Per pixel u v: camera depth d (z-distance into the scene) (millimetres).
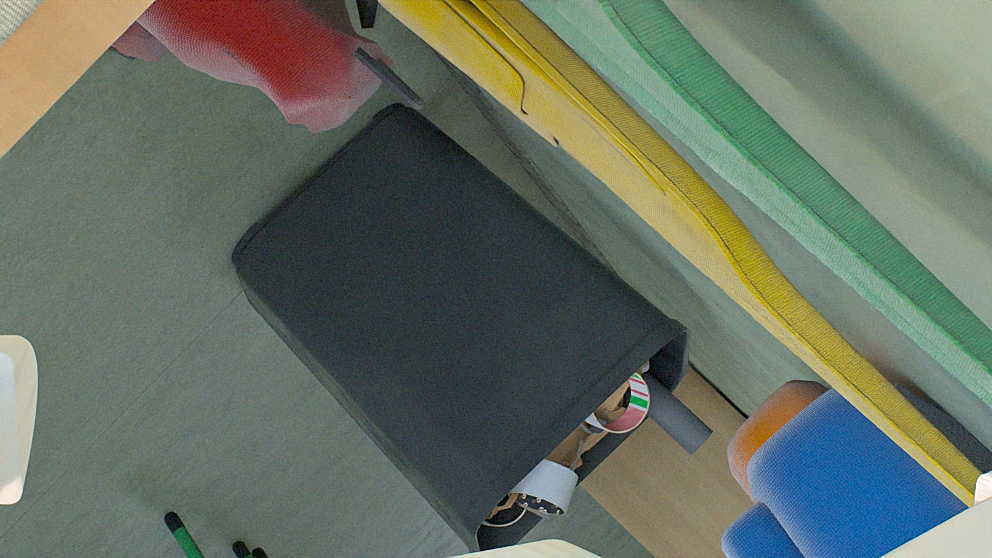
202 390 3868
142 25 2239
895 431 1711
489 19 1666
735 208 2218
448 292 3476
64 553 3937
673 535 5565
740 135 1095
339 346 3470
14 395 184
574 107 1650
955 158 1232
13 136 731
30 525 3738
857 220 1096
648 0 1097
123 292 3368
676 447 5597
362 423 3585
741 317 3248
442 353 3448
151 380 3678
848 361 1661
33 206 2983
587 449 3649
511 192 3544
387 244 3504
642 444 5611
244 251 3530
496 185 3539
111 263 3270
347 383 3477
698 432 3630
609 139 1642
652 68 1086
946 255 1504
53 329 3285
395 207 3521
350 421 4562
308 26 2179
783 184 1089
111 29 728
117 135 3013
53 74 722
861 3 1109
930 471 1762
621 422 3481
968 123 1140
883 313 1205
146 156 3115
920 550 156
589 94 1643
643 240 3509
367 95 2326
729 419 5588
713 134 1155
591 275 3477
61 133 2901
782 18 1288
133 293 3395
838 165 1546
